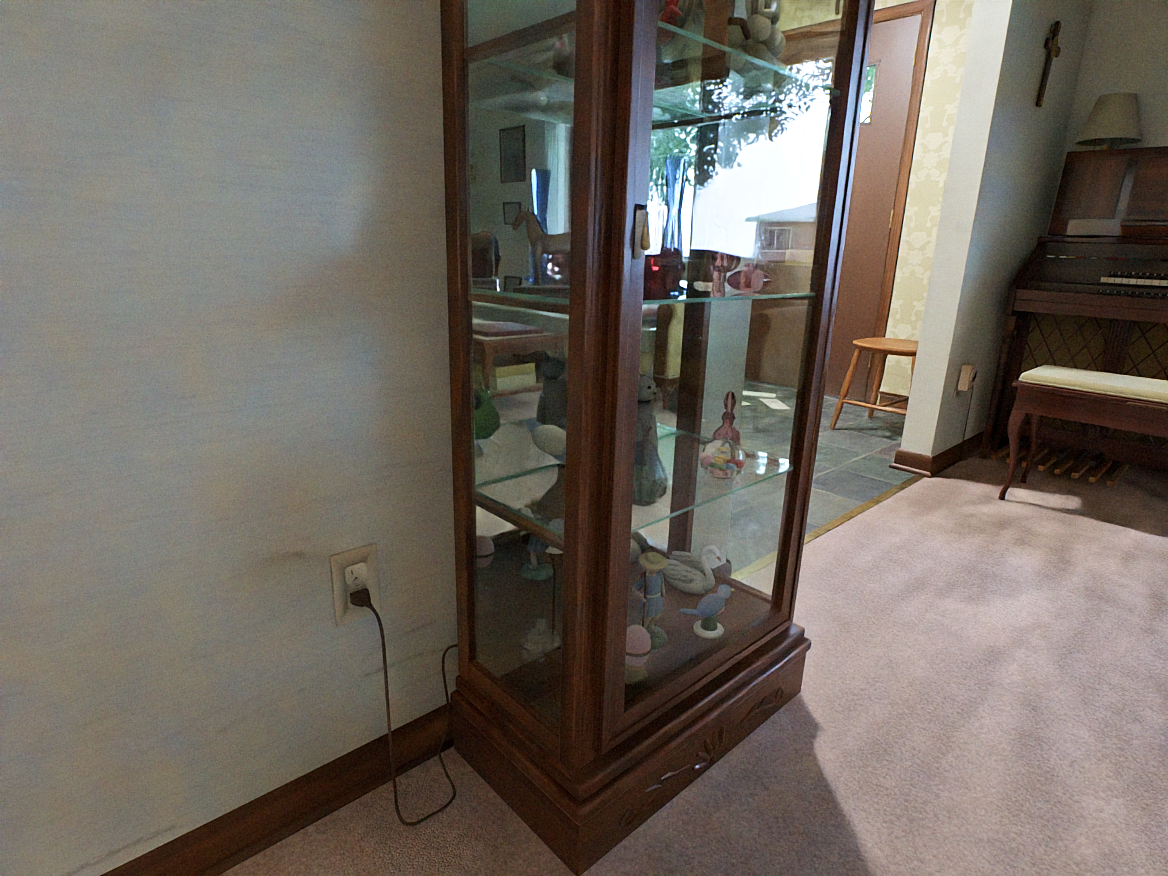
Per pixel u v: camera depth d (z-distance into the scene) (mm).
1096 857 947
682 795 1042
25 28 586
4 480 650
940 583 1749
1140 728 1217
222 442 785
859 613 1591
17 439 650
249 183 742
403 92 839
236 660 857
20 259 621
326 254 819
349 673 980
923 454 2609
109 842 796
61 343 658
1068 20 2592
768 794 1049
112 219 663
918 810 1025
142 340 705
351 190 822
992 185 2399
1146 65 2676
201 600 809
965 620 1573
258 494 828
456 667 1125
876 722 1219
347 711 993
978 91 2261
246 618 853
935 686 1326
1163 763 1131
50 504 681
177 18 662
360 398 894
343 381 872
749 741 1163
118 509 725
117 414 705
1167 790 1072
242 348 777
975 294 2536
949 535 2055
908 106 3383
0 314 620
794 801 1036
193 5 668
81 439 687
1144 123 2713
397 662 1037
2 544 660
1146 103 2697
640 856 934
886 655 1426
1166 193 2471
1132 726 1222
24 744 712
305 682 933
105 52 629
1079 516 2240
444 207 915
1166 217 2472
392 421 935
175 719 819
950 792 1061
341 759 999
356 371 881
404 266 894
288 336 810
